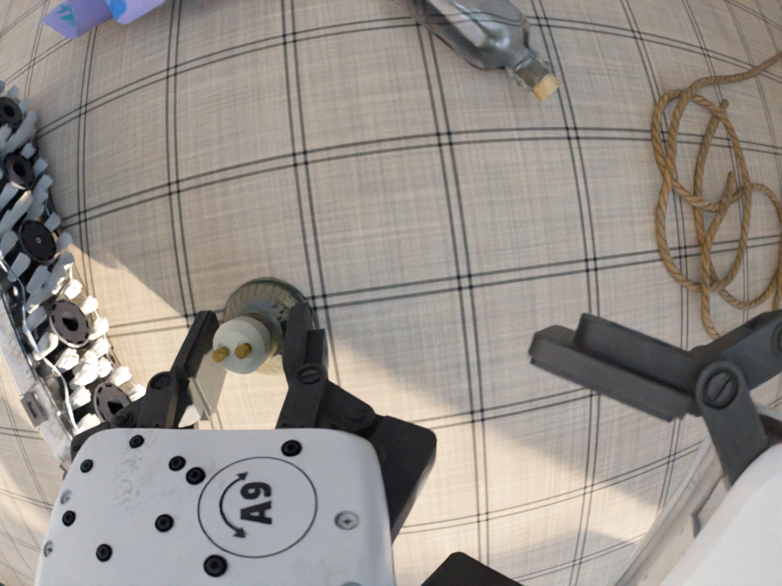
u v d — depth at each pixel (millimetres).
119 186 179
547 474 203
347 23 172
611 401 199
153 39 169
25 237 137
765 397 205
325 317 190
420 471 103
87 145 175
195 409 134
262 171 181
